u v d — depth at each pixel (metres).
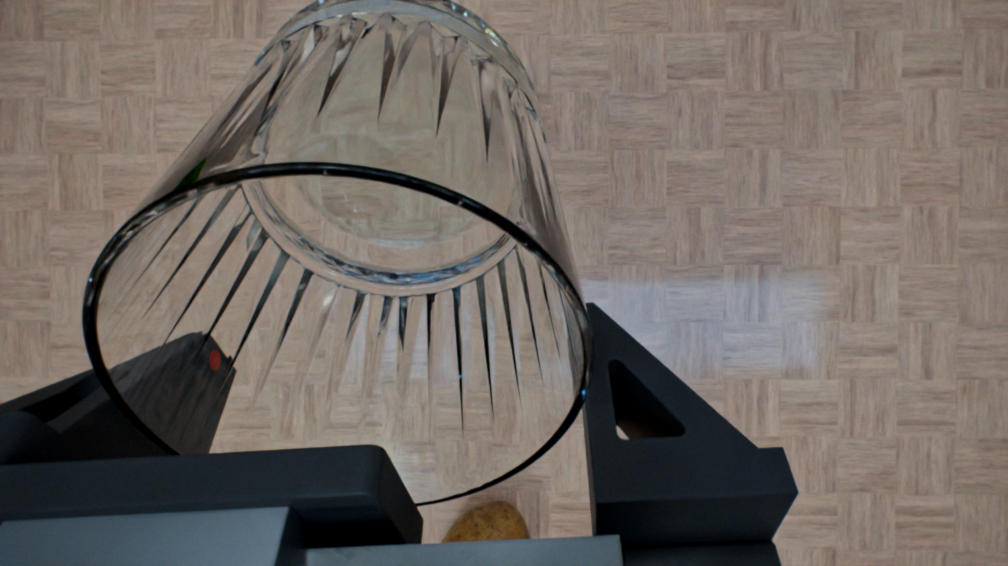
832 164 0.368
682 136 0.370
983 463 0.370
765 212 0.370
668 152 0.371
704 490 0.096
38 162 0.382
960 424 0.370
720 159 0.370
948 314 0.369
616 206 0.372
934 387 0.370
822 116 0.368
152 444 0.115
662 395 0.109
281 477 0.077
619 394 0.124
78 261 0.383
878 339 0.370
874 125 0.367
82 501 0.078
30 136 0.382
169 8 0.377
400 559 0.077
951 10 0.364
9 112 0.382
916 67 0.365
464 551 0.076
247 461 0.080
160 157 0.380
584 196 0.373
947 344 0.369
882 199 0.368
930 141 0.366
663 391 0.110
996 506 0.371
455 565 0.075
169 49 0.378
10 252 0.384
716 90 0.369
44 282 0.384
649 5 0.369
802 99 0.368
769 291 0.371
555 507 0.379
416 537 0.093
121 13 0.378
